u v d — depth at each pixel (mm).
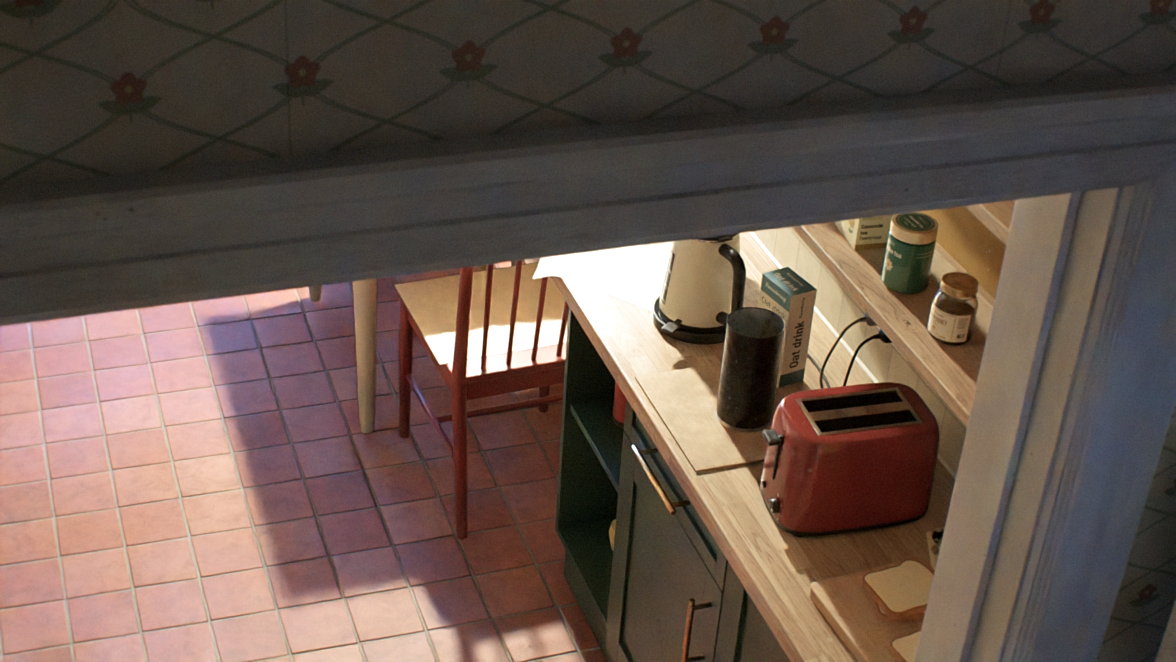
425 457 4406
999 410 1574
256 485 4268
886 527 2811
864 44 1212
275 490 4254
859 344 3030
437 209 1150
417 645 3813
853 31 1203
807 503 2734
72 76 1032
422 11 1087
